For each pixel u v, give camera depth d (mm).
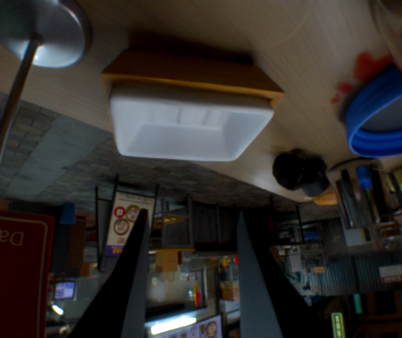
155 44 161
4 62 159
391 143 294
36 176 2384
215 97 155
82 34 140
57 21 127
